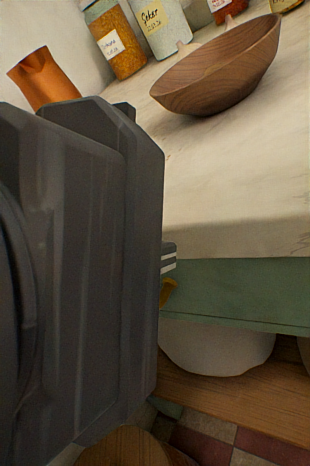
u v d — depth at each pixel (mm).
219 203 197
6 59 692
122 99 633
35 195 62
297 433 636
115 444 658
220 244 198
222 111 305
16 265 52
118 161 90
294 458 766
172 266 171
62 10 819
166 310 392
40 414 67
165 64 667
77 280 76
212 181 220
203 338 701
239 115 278
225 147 247
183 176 249
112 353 92
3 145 60
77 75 846
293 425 649
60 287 70
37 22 758
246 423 697
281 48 349
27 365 55
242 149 231
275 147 210
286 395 695
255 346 713
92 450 676
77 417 79
